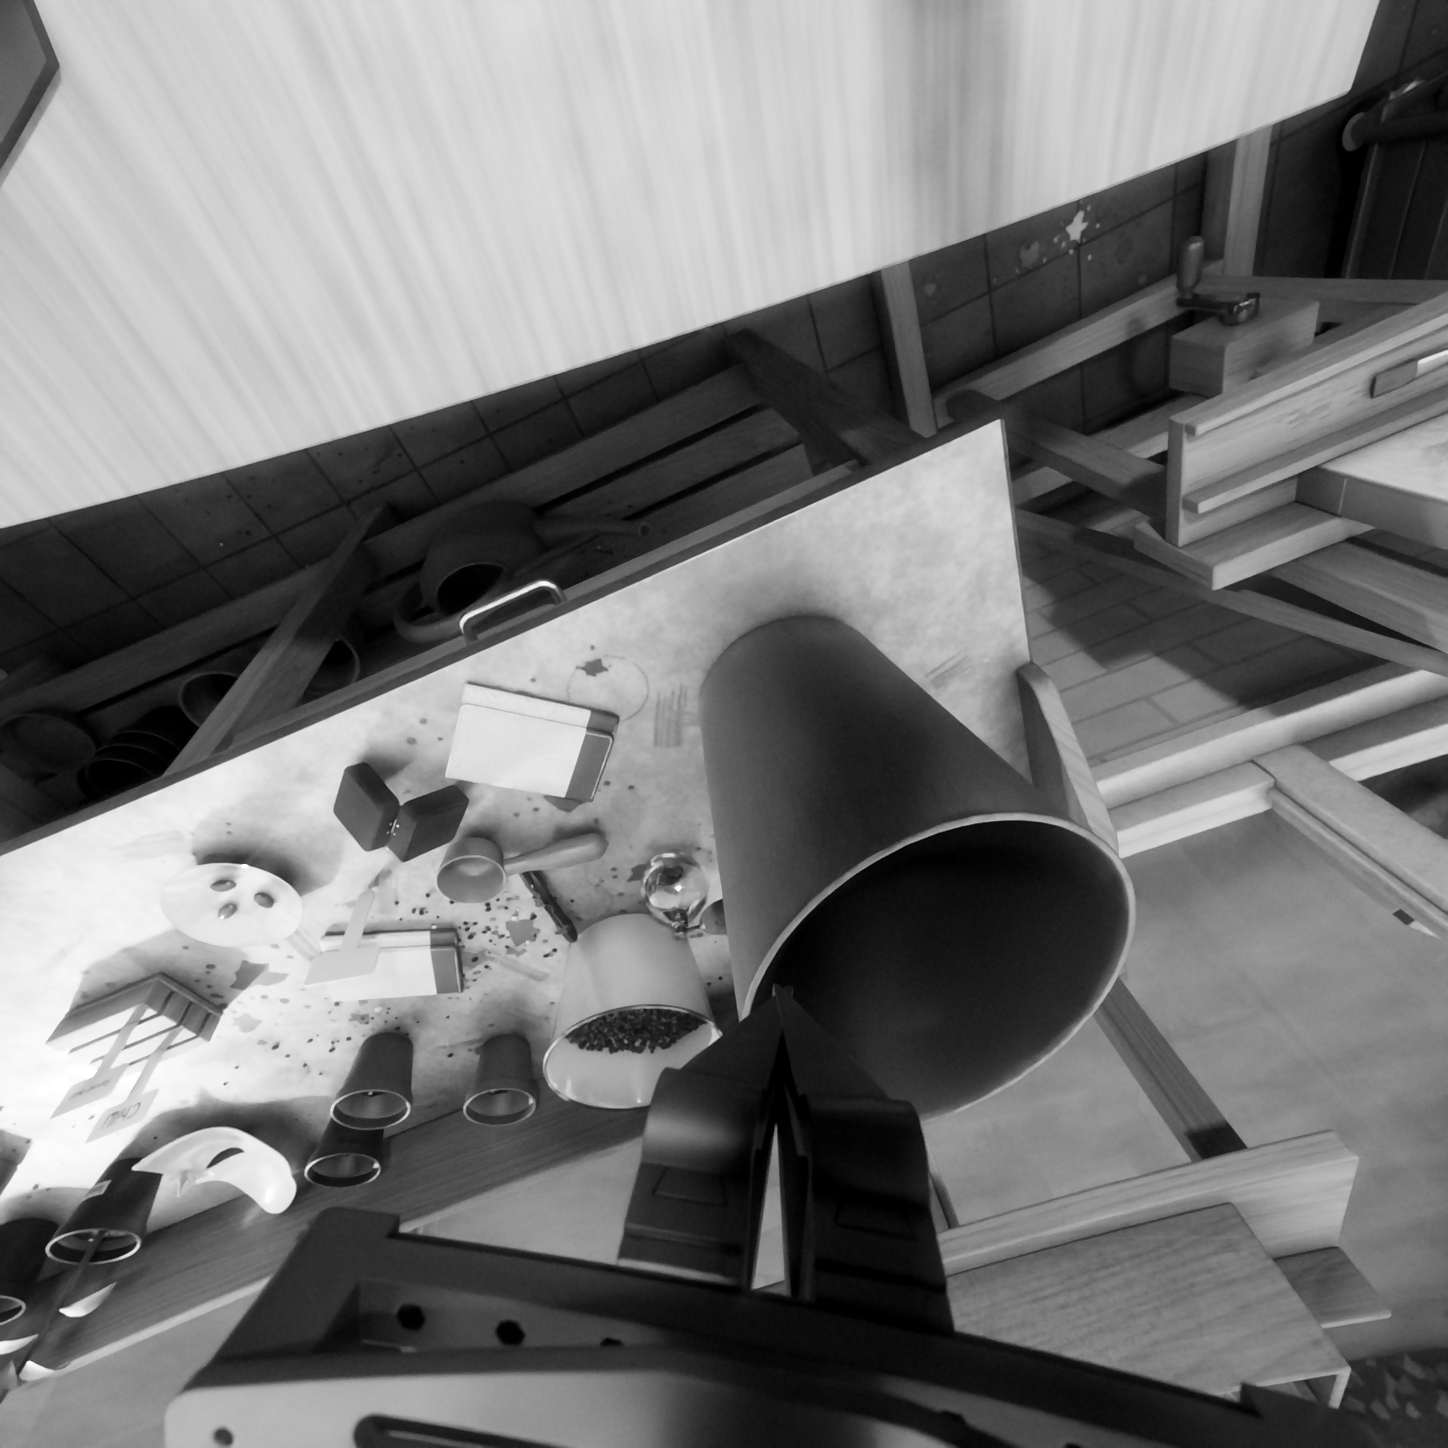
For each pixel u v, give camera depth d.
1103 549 0.997
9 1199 0.878
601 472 1.147
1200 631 1.121
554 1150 0.826
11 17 0.330
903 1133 0.123
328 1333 0.100
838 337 1.279
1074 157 0.407
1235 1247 0.477
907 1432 0.080
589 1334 0.103
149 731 1.203
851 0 0.360
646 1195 0.118
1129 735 1.024
